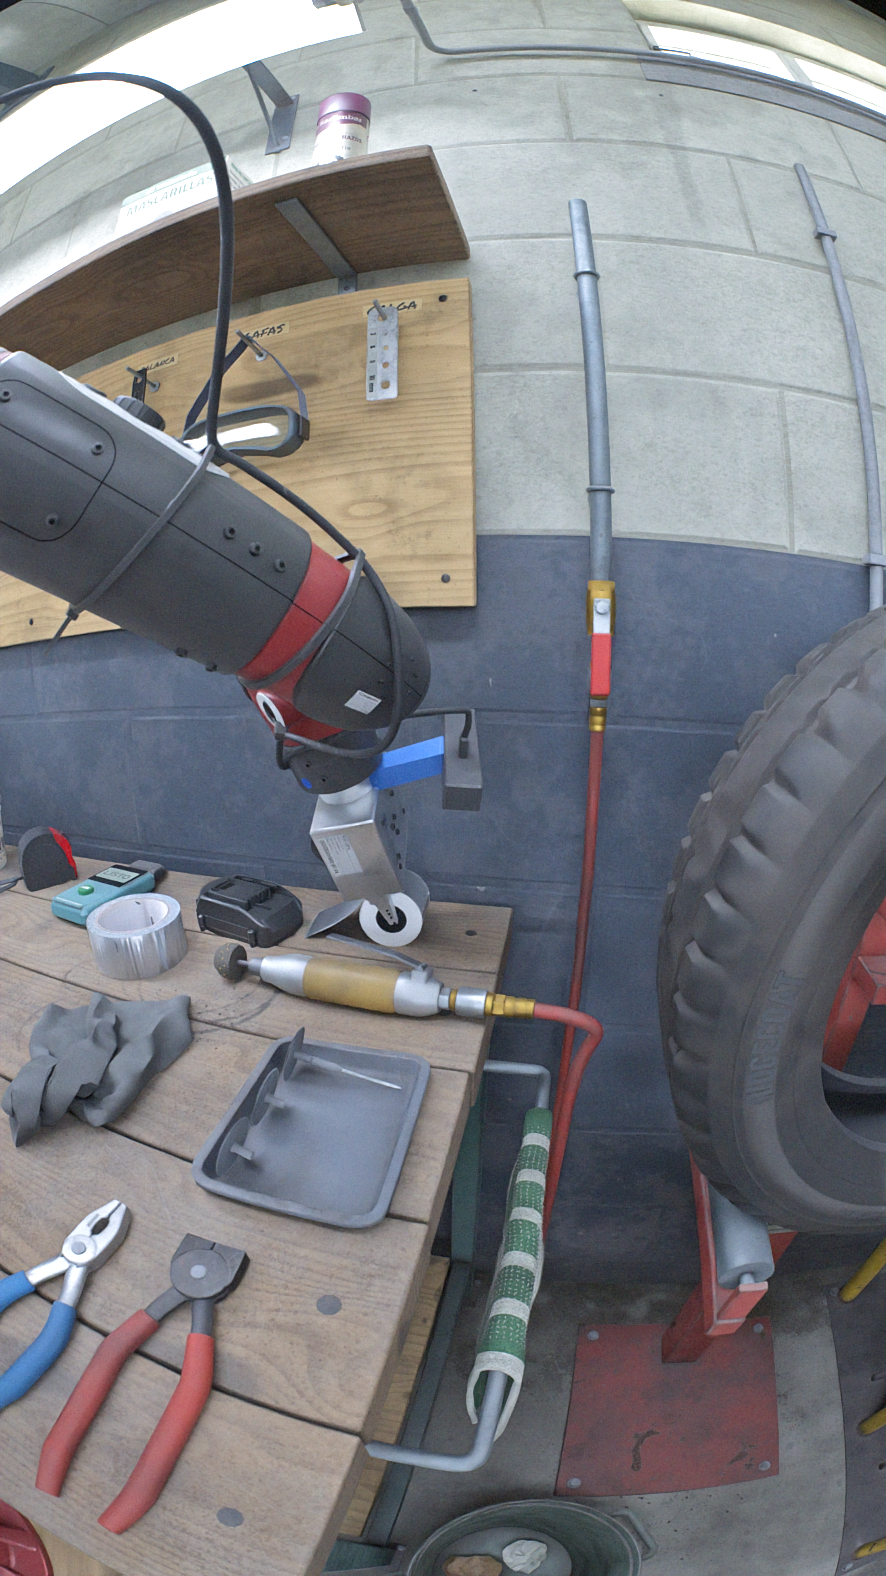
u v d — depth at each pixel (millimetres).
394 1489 418
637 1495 427
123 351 618
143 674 748
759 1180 327
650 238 453
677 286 469
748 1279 323
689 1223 827
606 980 725
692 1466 459
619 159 411
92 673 767
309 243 444
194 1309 214
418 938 635
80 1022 457
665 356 504
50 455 174
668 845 661
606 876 688
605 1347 764
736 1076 308
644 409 531
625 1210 841
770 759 304
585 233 426
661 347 502
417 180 345
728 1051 306
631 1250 873
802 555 537
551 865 699
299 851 767
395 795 597
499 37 326
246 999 519
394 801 587
